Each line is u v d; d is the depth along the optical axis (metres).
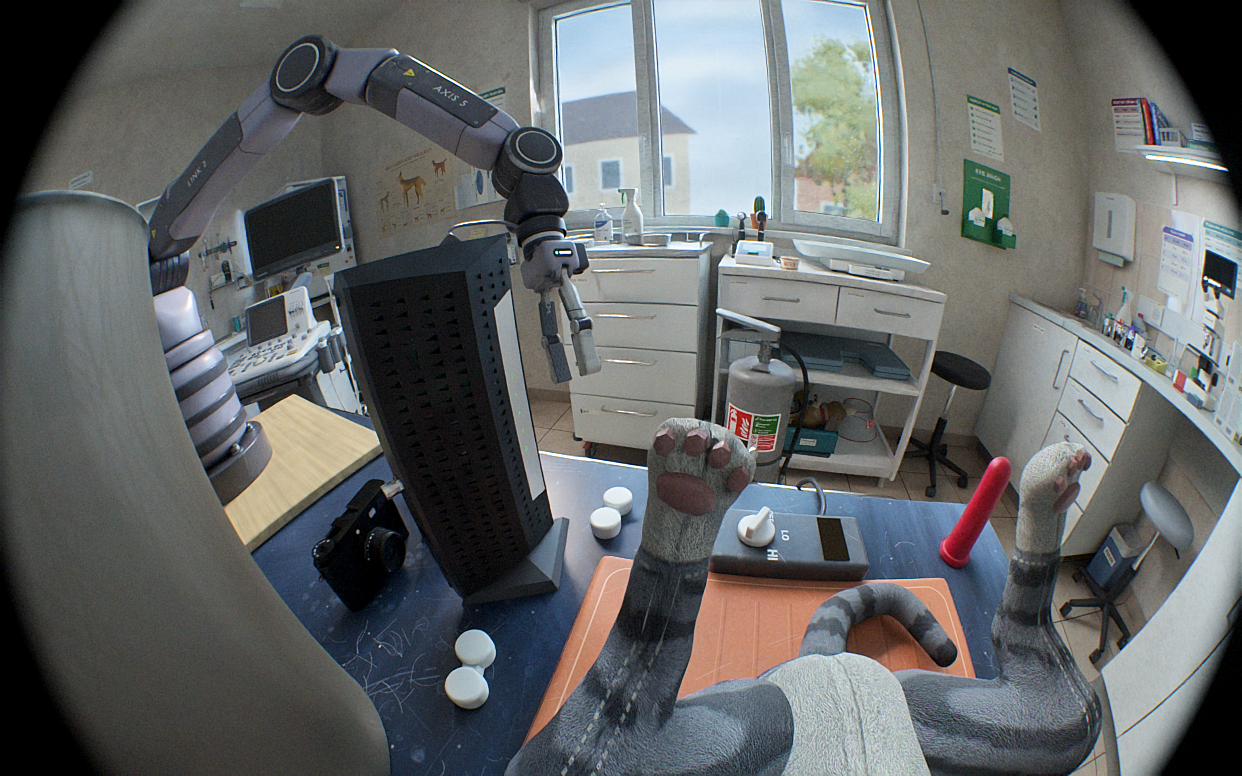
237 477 0.320
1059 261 0.898
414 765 0.134
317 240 1.178
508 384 0.231
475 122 0.252
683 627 0.105
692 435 0.094
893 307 1.039
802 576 0.242
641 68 1.296
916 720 0.081
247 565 0.095
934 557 0.248
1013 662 0.069
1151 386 0.314
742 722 0.097
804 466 1.453
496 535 0.240
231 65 0.733
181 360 0.240
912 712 0.085
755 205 1.429
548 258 0.286
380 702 0.168
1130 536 0.437
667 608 0.104
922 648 0.168
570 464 0.418
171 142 0.624
